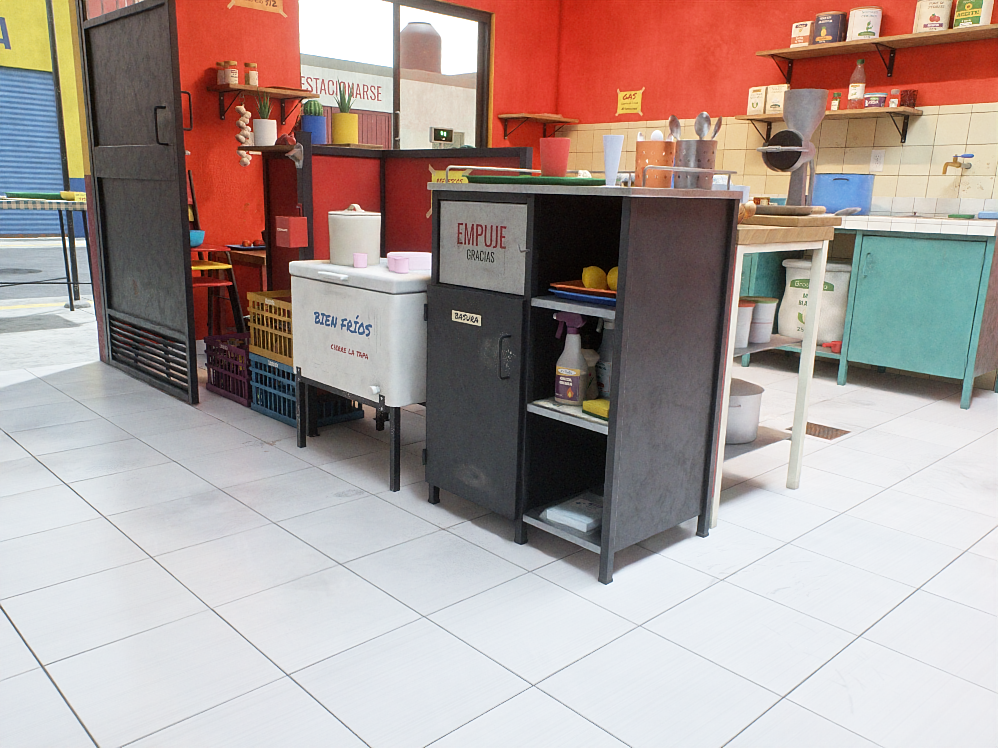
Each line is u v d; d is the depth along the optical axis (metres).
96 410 3.398
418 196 3.025
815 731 1.495
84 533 2.228
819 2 4.609
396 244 3.162
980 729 1.522
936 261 3.837
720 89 5.111
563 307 2.003
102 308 4.171
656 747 1.437
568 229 2.144
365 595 1.932
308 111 3.320
